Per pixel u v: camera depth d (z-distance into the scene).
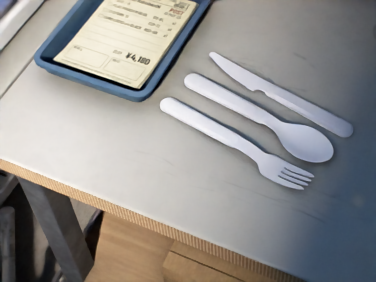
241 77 0.690
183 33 0.707
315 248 0.569
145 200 0.610
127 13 0.752
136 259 0.958
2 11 0.717
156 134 0.656
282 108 0.666
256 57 0.712
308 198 0.600
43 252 1.532
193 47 0.727
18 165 0.647
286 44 0.721
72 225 0.843
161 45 0.717
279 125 0.645
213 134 0.641
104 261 0.959
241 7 0.762
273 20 0.745
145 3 0.761
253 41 0.727
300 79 0.689
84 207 1.600
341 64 0.698
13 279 1.083
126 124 0.667
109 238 0.982
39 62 0.694
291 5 0.759
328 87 0.680
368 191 0.601
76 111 0.682
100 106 0.684
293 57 0.709
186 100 0.681
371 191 0.601
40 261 1.519
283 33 0.732
